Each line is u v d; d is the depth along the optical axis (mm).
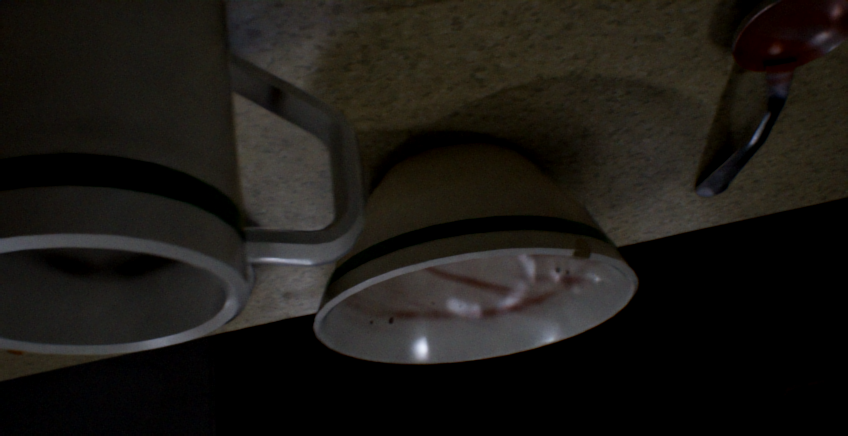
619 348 4260
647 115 361
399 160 372
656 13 298
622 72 329
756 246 3174
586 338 4029
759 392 5647
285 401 4452
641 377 4889
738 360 4758
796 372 5217
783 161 416
